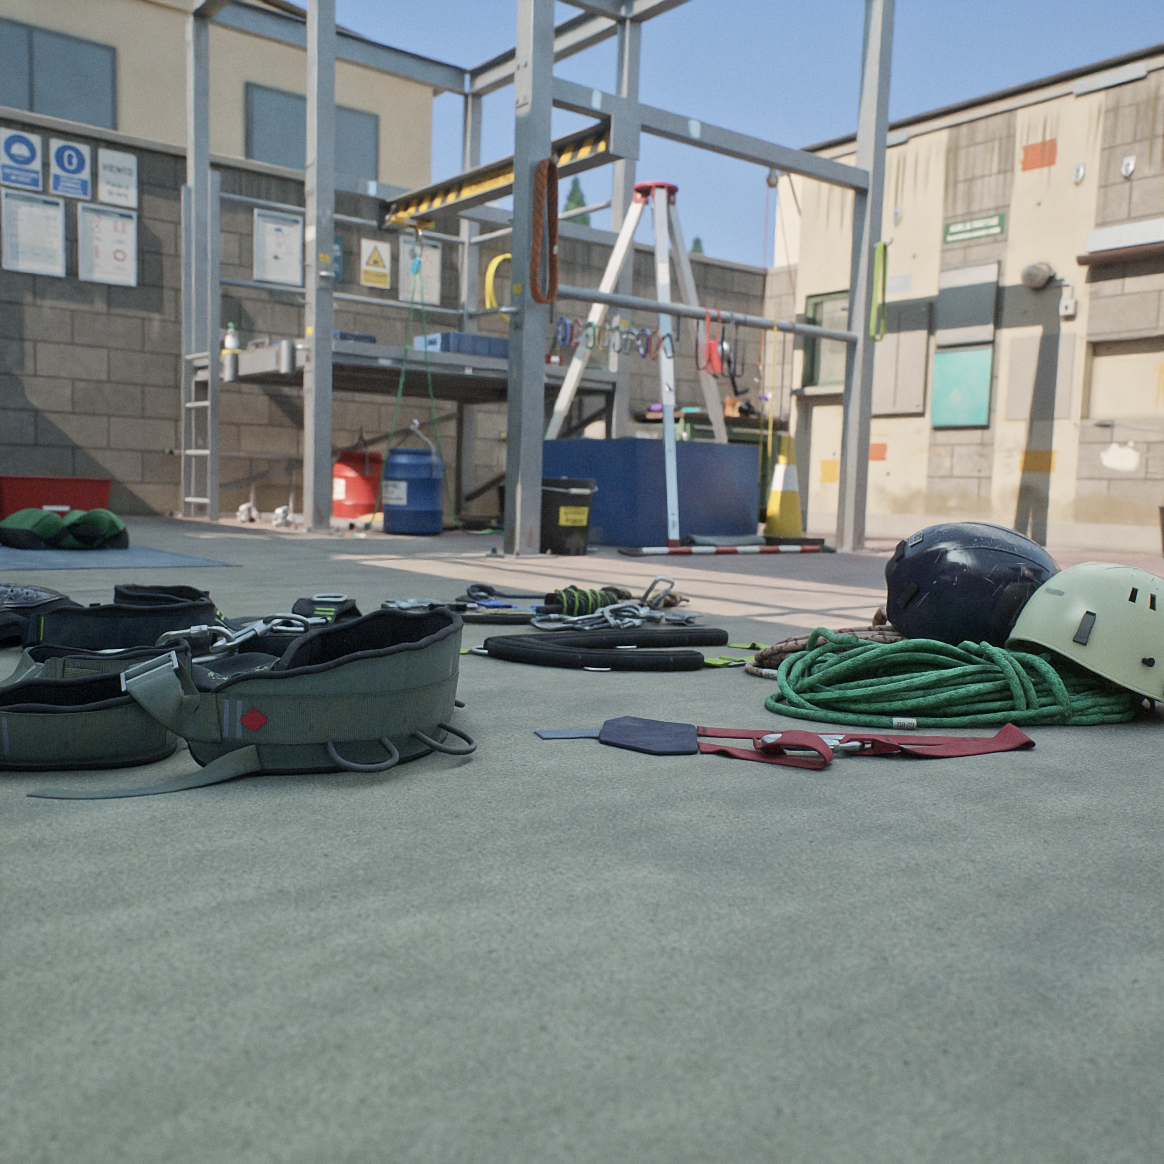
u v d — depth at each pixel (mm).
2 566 3146
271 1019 582
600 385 6697
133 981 621
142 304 7002
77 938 676
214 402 6515
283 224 7490
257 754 1045
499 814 949
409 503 5604
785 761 1161
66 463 6812
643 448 5146
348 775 1059
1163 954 707
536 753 1168
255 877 785
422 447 8252
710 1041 573
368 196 5706
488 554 4295
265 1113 498
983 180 6938
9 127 6502
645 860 845
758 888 794
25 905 725
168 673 1070
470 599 2578
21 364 6626
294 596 2622
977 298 6943
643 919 730
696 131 4604
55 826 885
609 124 4424
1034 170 6678
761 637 2156
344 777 1051
